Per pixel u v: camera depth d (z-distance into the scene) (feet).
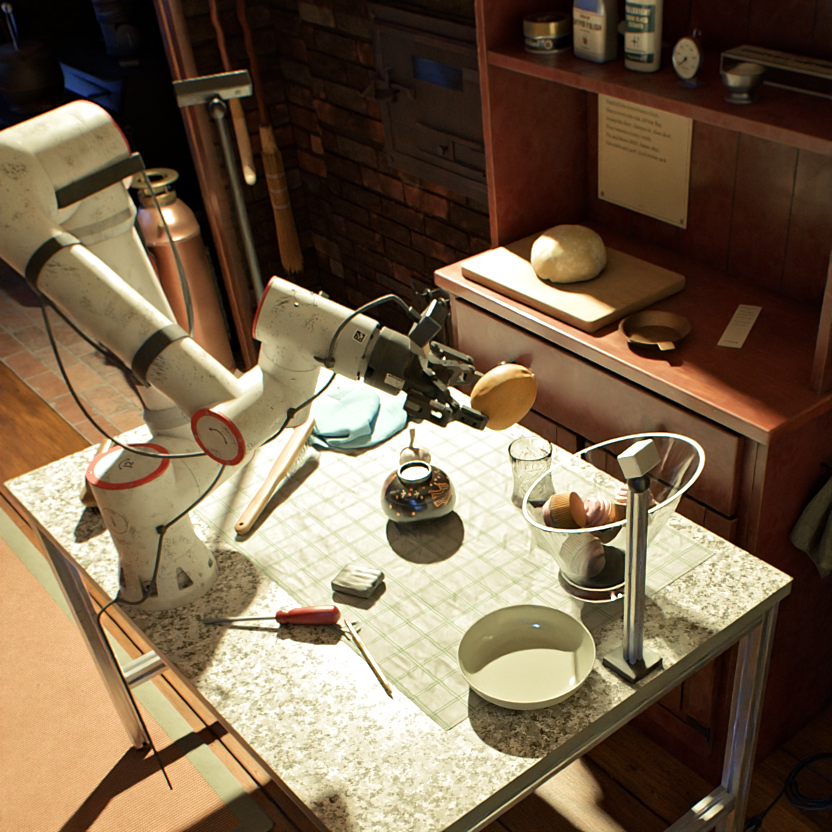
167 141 12.216
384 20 8.347
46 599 8.860
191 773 7.351
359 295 10.861
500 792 4.213
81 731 7.698
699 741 6.817
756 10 5.377
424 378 4.261
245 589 5.205
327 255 11.009
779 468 5.349
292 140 10.360
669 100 5.099
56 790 7.288
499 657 4.729
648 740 7.421
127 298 4.111
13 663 8.281
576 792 7.103
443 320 4.116
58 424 11.065
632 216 6.740
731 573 5.136
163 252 10.497
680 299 6.119
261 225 10.599
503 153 6.336
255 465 6.037
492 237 6.664
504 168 6.397
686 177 6.237
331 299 11.383
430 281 9.717
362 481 5.869
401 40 8.263
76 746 7.589
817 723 7.473
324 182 10.325
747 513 5.516
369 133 9.329
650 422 5.658
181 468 4.926
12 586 9.012
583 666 4.643
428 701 4.571
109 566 5.392
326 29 9.107
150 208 10.346
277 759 4.362
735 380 5.393
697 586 5.074
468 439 6.149
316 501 5.742
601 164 6.717
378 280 10.421
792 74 5.069
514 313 6.121
